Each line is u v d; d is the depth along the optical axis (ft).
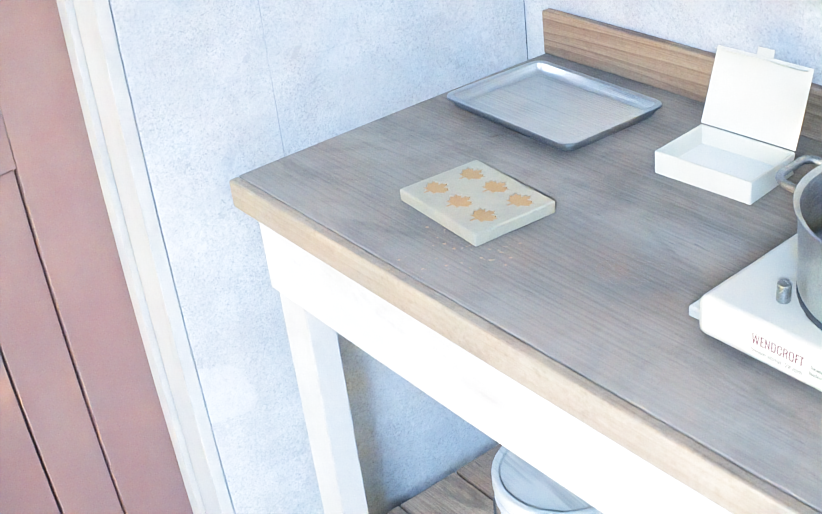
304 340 4.836
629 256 3.673
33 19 4.340
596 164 4.301
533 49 5.607
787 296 3.011
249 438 5.387
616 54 5.031
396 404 5.954
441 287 3.639
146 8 4.274
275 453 5.529
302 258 4.479
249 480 5.482
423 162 4.487
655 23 4.848
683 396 2.994
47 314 4.887
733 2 4.433
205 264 4.878
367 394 5.790
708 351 3.159
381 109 5.194
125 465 5.403
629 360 3.171
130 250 4.885
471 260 3.768
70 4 4.306
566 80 5.049
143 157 4.507
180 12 4.375
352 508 5.329
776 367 2.968
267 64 4.720
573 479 3.470
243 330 5.137
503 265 3.716
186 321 4.918
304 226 4.134
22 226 4.665
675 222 3.837
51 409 5.064
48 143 4.577
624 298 3.457
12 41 4.316
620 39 4.970
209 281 4.923
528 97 4.932
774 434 2.803
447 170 4.398
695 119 4.575
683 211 3.899
